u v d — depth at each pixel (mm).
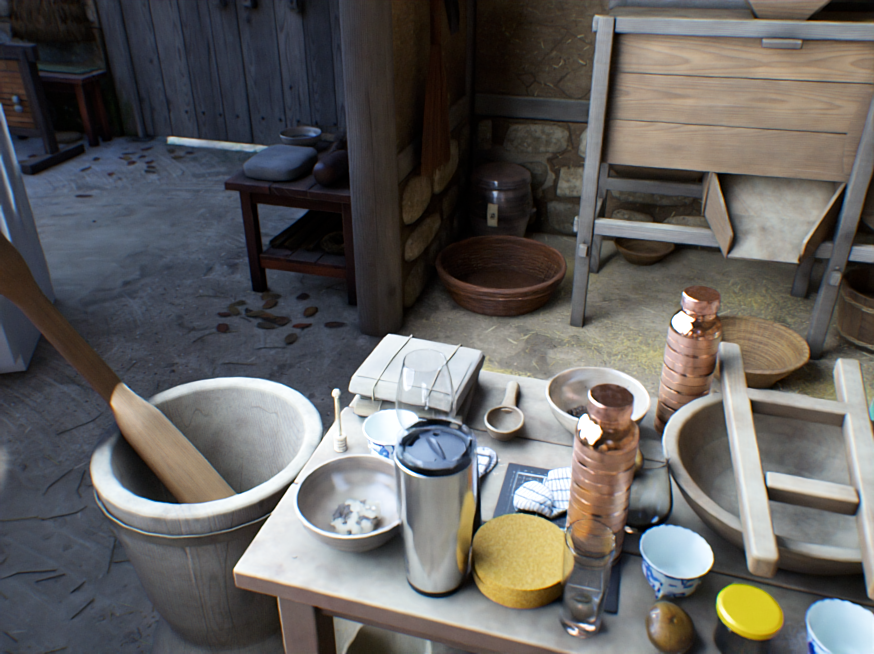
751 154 2359
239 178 2778
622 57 2333
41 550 1850
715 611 949
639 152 2450
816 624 891
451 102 3081
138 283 3063
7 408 2344
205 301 2931
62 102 4796
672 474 1020
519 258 3112
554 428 1262
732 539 963
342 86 4225
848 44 2155
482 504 1109
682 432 1100
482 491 1133
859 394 1104
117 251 3326
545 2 3040
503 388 1361
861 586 983
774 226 2416
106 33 4522
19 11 4450
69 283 3064
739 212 2459
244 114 4475
